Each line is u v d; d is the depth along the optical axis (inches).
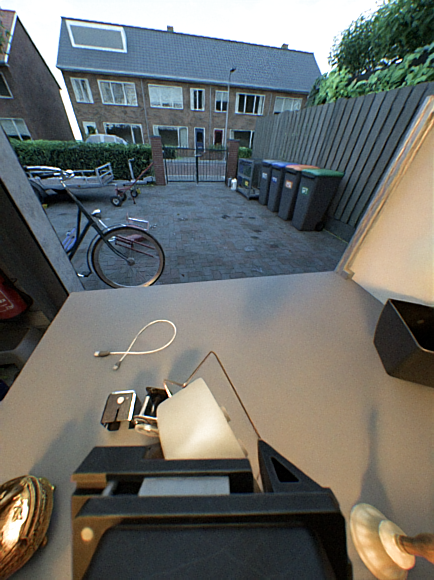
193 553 2.42
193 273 92.69
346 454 15.33
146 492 3.15
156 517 2.73
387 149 101.29
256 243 122.88
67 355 21.39
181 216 160.42
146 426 13.06
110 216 154.29
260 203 203.05
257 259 106.50
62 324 24.86
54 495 12.98
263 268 98.76
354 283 34.76
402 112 94.52
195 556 2.39
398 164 25.49
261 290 32.12
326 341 24.22
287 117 180.85
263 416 17.31
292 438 16.07
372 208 29.75
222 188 261.77
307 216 135.17
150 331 24.49
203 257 105.66
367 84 168.75
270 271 96.65
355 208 124.58
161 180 259.36
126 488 3.50
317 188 122.56
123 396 16.03
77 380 19.25
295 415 17.46
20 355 48.39
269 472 4.35
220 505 2.84
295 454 15.24
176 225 143.34
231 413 17.42
